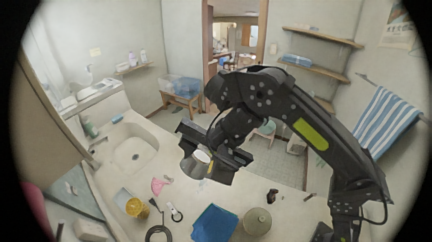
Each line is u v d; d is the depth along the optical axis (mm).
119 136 771
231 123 218
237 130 214
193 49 1712
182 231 323
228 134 222
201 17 1381
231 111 225
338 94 979
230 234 307
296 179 1209
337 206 135
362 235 220
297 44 1057
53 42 593
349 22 674
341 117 837
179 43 1770
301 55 1092
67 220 125
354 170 103
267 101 154
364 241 201
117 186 422
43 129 114
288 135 1652
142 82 1819
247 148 1633
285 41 1104
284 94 134
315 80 1135
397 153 249
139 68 1684
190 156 286
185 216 370
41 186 106
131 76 1607
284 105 146
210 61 2050
